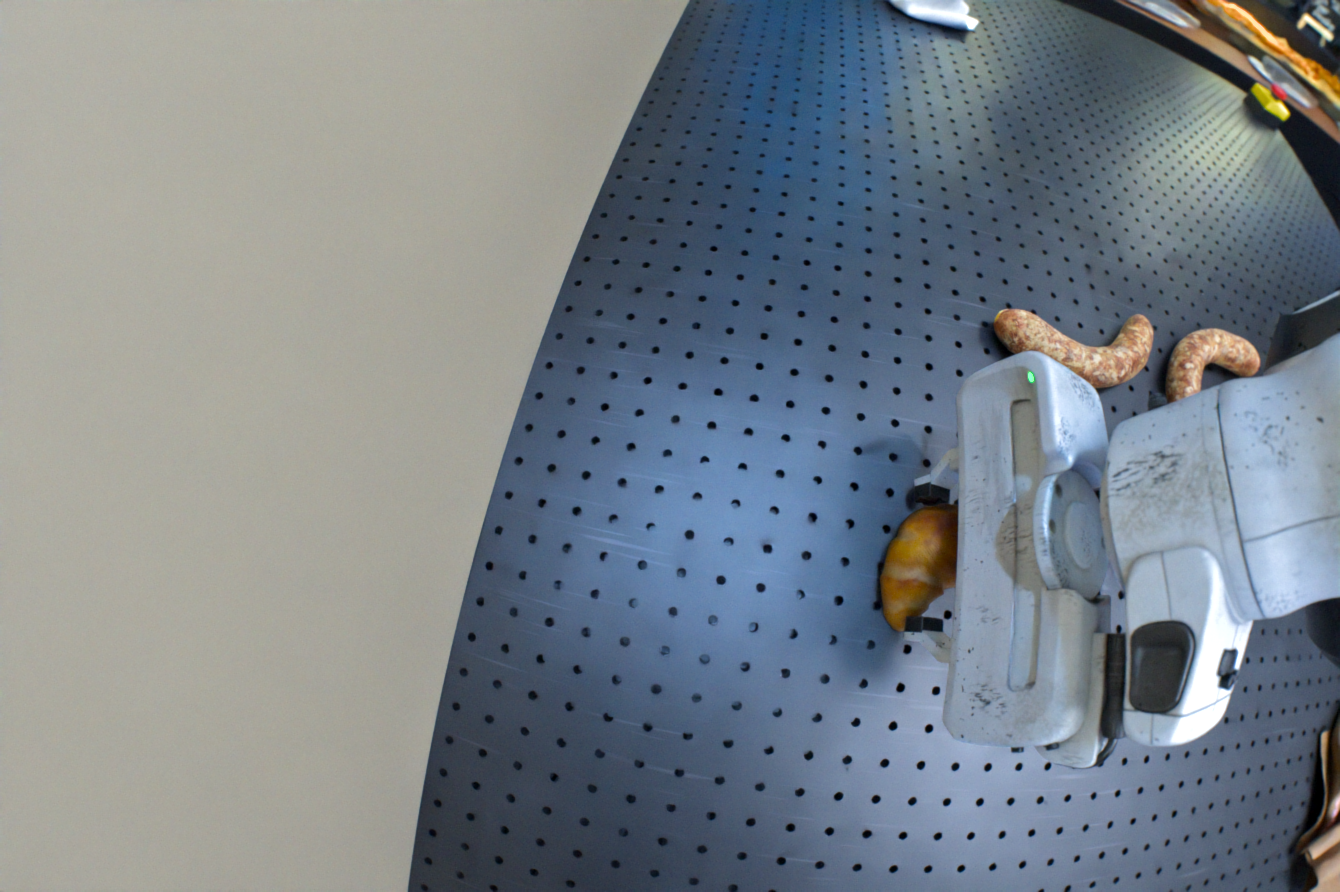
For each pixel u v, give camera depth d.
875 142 0.421
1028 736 0.152
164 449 0.100
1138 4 0.589
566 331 0.366
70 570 0.070
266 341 0.134
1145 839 0.197
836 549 0.300
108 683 0.077
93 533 0.077
